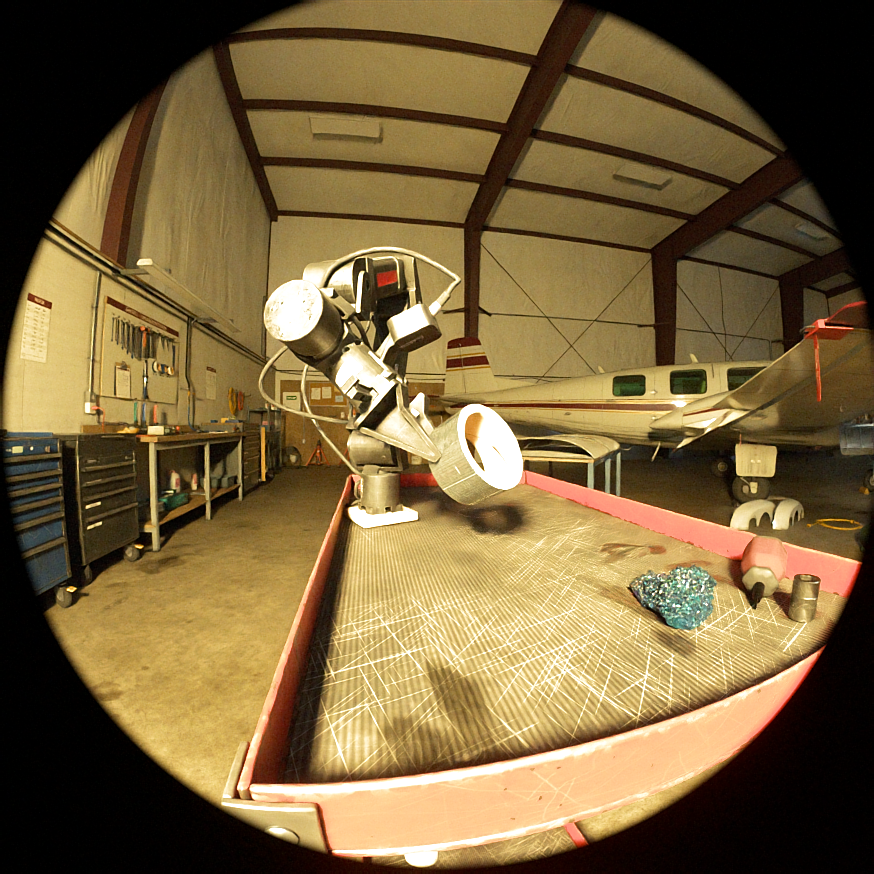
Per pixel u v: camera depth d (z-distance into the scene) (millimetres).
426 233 10138
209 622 1824
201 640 1650
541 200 9236
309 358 391
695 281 11829
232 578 2415
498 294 10524
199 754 977
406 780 110
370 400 355
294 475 7660
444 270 405
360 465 587
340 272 414
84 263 2595
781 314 12620
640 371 6027
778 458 10563
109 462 2329
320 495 5486
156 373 3838
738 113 5866
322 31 4757
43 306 2166
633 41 4818
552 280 10817
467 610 300
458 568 391
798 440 3653
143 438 2779
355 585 347
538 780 117
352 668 221
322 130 6358
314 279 419
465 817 112
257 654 1581
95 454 2181
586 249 11041
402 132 7058
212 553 2880
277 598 2159
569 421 6587
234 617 1899
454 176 8247
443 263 10229
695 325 11807
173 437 3065
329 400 9571
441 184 8658
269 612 1982
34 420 2151
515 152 6712
